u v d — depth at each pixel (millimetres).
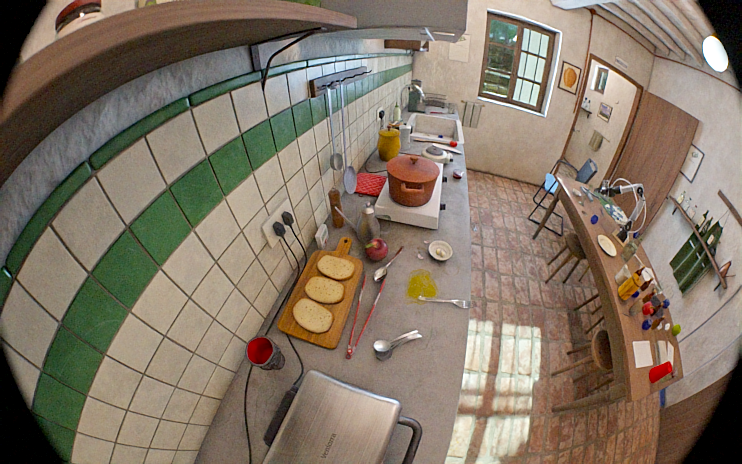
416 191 749
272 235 583
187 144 283
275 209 588
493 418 899
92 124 106
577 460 421
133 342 187
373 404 355
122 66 77
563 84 1724
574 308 1353
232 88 335
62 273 75
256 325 560
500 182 2807
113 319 157
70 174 85
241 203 455
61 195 74
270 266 605
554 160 2419
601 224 1074
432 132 2186
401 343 552
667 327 366
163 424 189
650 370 289
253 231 513
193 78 254
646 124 1136
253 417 379
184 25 85
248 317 523
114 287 168
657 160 1044
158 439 156
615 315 614
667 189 912
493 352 1241
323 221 915
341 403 355
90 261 127
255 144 455
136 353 188
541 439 681
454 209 981
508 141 2549
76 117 76
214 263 400
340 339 573
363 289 696
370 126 1266
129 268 199
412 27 411
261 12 150
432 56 2169
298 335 553
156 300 251
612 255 840
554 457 534
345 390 377
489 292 1606
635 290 560
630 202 1614
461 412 971
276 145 531
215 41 188
